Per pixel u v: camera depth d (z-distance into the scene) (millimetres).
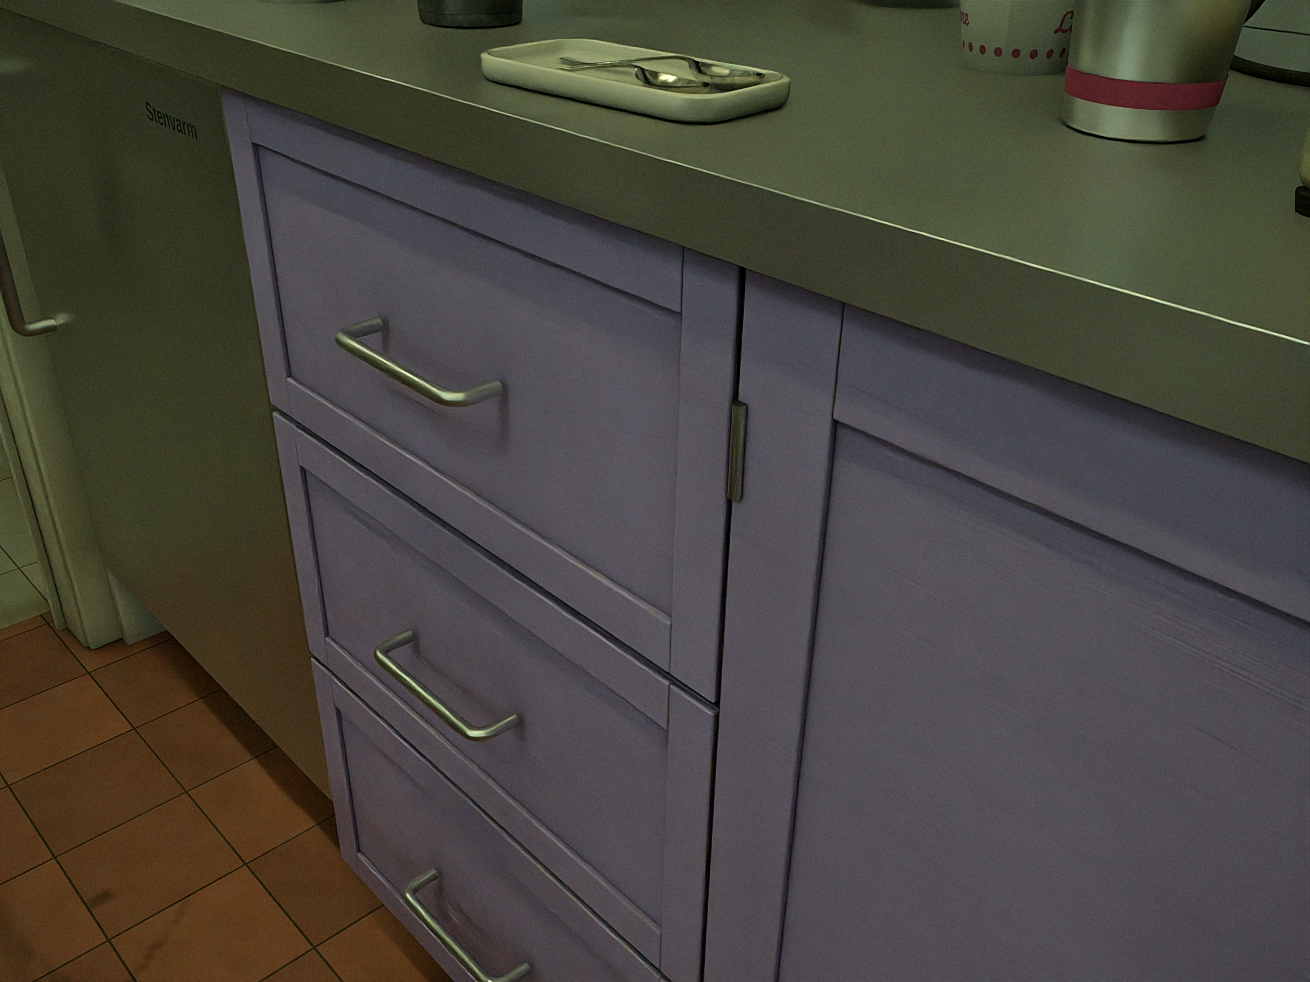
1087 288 391
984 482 462
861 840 598
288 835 1366
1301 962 435
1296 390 353
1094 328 393
